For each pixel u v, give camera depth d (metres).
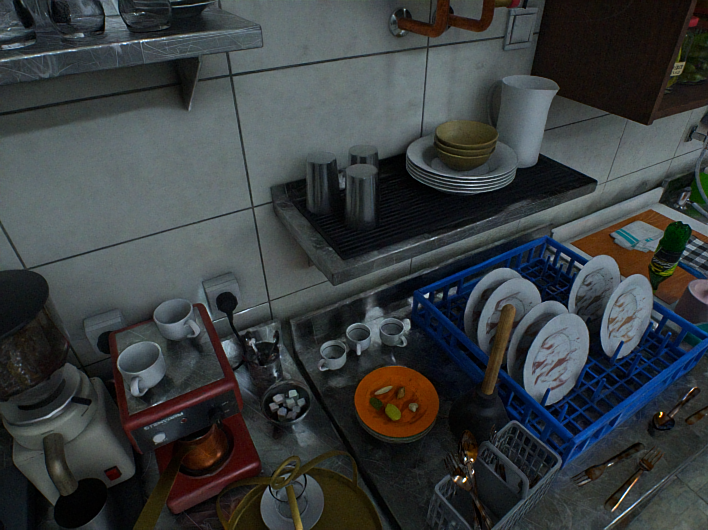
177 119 0.719
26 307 0.551
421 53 0.874
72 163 0.676
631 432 0.913
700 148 1.706
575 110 1.200
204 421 0.671
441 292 1.279
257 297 1.003
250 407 0.934
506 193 0.883
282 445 0.864
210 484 0.755
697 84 1.001
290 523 0.739
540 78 0.937
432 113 0.967
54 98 0.620
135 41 0.450
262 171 0.844
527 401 0.875
